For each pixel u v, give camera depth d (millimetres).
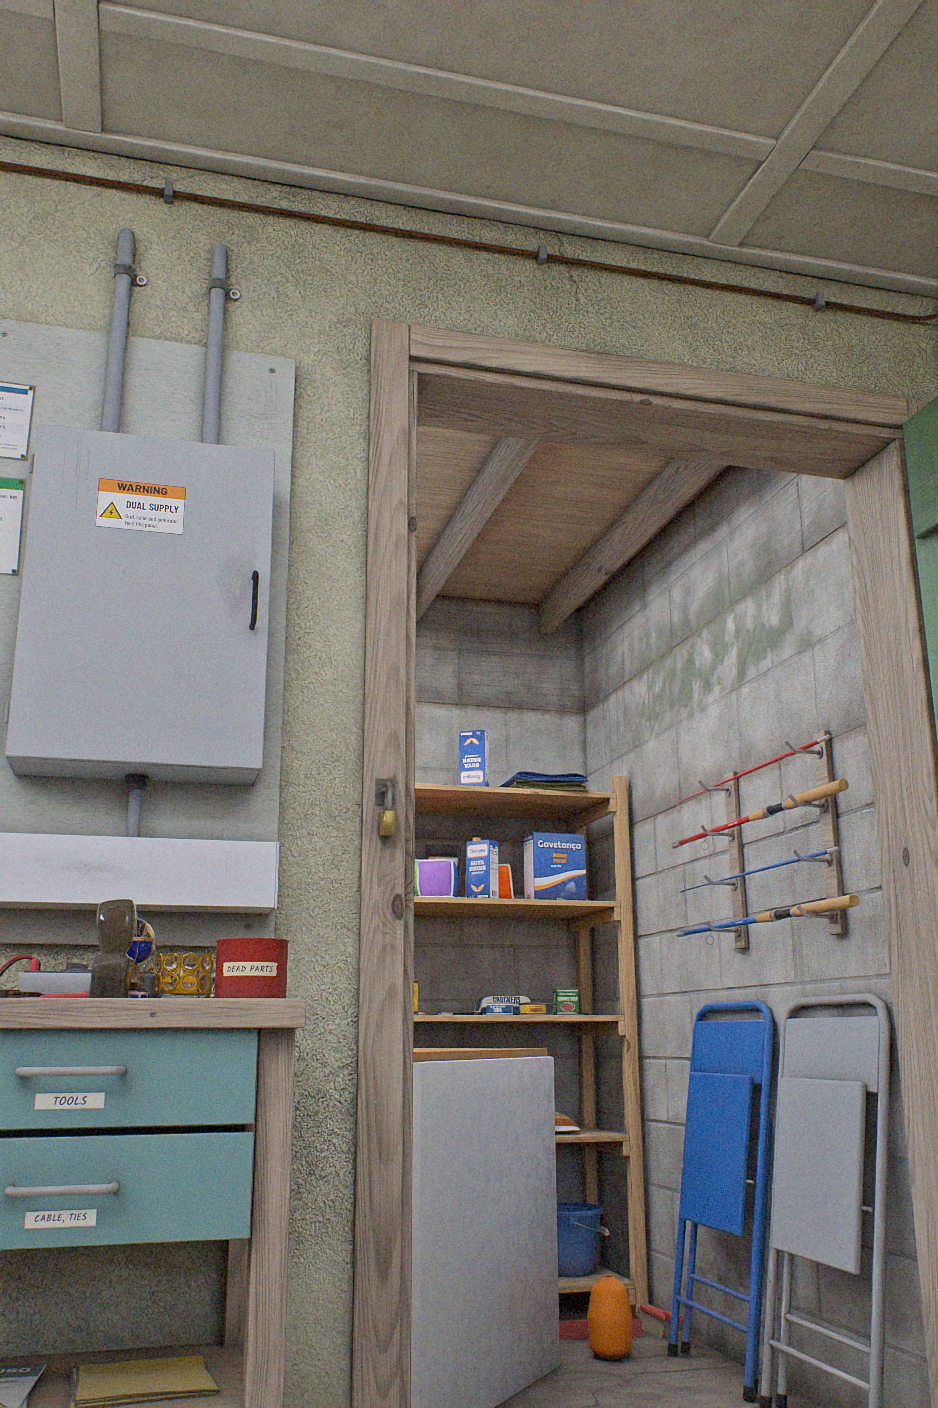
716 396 2324
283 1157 1427
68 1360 1599
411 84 1985
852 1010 2705
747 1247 3093
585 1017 3773
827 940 2824
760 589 3250
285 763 1938
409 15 1863
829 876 2799
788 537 3122
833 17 1871
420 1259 2502
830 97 2017
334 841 1927
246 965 1483
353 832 1939
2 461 1922
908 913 2303
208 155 2139
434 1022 3939
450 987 4128
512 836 4329
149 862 1727
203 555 1835
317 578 2034
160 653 1779
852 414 2400
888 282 2510
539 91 2012
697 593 3631
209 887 1740
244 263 2150
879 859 2642
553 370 2240
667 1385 2892
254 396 2067
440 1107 2654
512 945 4227
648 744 3917
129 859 1721
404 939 1914
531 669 4517
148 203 2132
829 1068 2706
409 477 2127
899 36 1907
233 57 1941
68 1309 1662
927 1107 2211
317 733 1965
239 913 1839
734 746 3338
